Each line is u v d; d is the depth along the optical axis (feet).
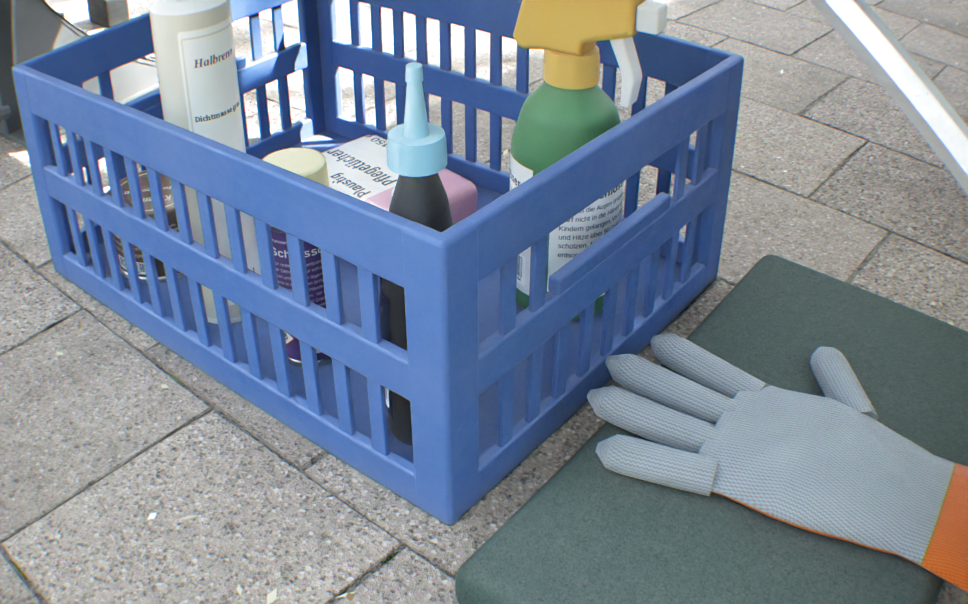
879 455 1.550
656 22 1.739
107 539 1.634
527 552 1.490
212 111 1.857
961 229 2.508
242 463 1.804
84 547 1.616
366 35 3.714
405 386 1.564
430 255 1.380
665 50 2.075
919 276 2.311
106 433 1.865
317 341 1.672
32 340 2.119
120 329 2.155
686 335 2.121
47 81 1.943
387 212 1.430
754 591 1.407
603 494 1.589
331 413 1.886
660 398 1.733
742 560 1.460
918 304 2.210
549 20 1.838
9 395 1.956
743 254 2.394
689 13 3.973
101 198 1.997
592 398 1.713
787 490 1.494
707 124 1.950
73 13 4.211
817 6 0.665
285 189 1.536
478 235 1.416
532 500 1.590
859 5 0.645
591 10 1.781
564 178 1.553
